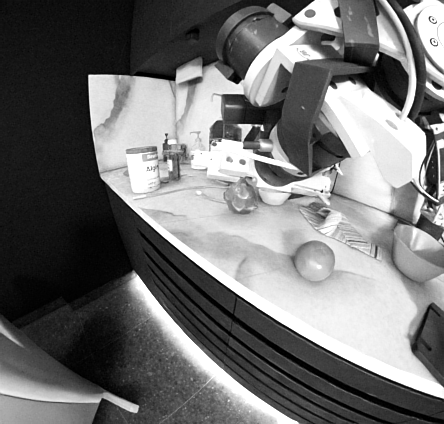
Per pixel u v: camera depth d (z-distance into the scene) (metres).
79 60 0.463
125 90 0.738
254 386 0.473
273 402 0.410
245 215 0.393
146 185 0.504
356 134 0.059
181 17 0.343
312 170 0.109
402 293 0.163
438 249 0.168
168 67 0.728
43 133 0.504
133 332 0.869
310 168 0.097
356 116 0.056
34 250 0.617
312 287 0.204
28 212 0.555
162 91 0.913
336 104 0.059
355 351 0.115
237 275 0.229
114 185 0.600
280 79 0.080
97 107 0.668
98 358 0.651
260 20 0.063
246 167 0.162
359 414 0.138
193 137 1.030
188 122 1.009
